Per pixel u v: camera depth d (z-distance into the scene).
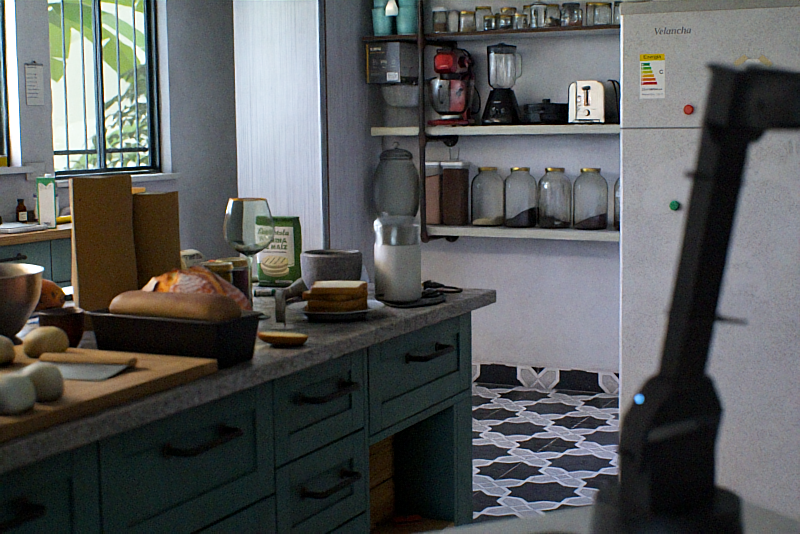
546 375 6.033
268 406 2.045
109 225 2.318
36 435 1.510
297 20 5.723
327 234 5.827
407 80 5.979
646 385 1.029
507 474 4.569
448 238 6.189
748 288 3.627
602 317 5.885
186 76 6.144
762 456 3.660
